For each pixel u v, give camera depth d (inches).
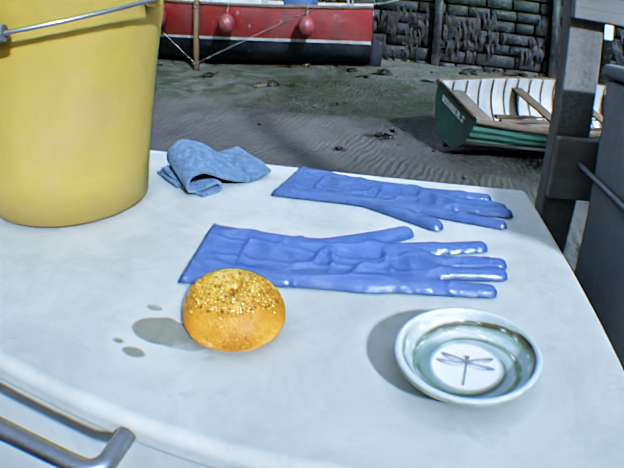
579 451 7.42
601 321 19.49
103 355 9.86
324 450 7.98
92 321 11.11
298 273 14.42
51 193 15.51
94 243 15.42
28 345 9.41
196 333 10.62
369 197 21.33
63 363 9.18
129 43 16.36
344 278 14.32
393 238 17.53
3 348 9.00
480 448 7.94
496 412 9.01
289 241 16.62
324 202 21.23
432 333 11.45
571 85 25.13
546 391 9.53
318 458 7.75
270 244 16.17
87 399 8.31
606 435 7.73
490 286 14.06
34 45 13.47
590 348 11.02
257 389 9.65
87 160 16.08
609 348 10.91
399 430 8.60
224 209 19.65
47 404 9.30
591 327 12.01
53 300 11.61
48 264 13.46
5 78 13.48
